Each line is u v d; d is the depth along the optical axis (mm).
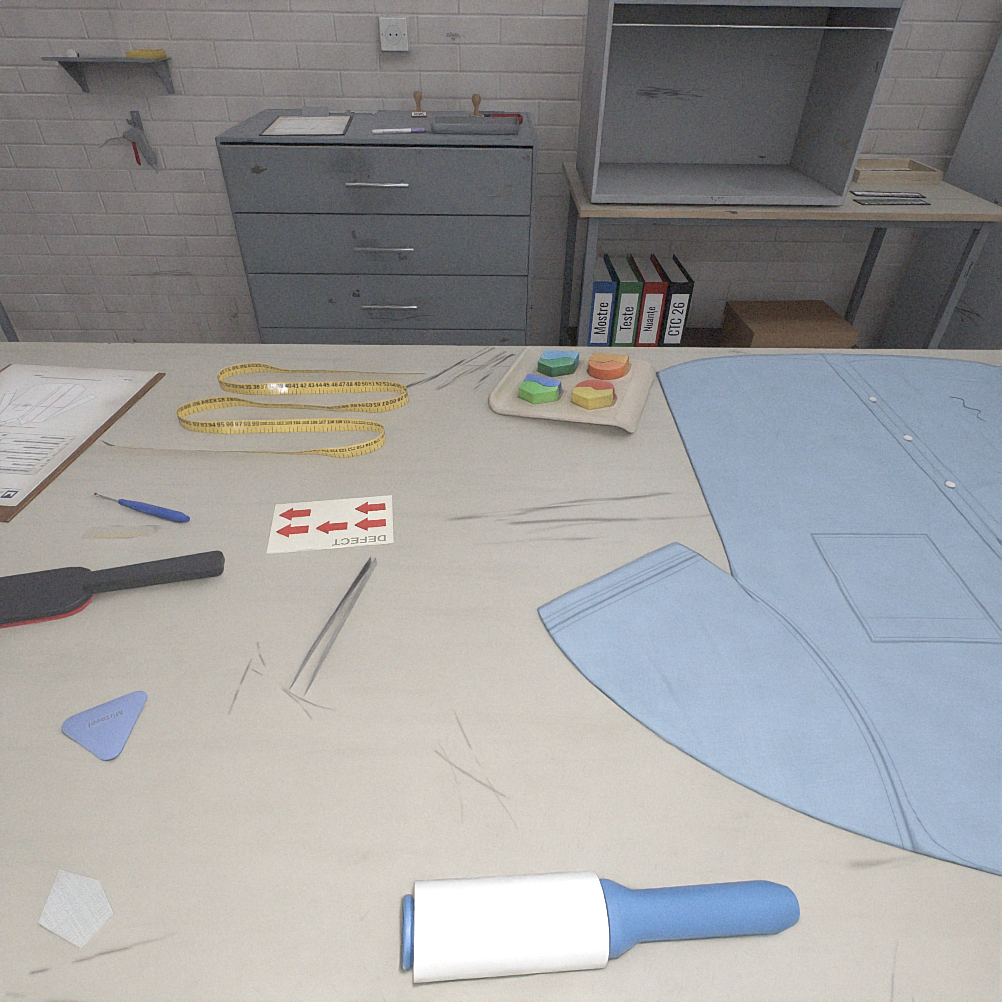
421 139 1758
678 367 935
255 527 658
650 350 988
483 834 424
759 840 423
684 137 2075
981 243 1885
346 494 702
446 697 505
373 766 460
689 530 663
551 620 562
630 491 713
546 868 408
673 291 2116
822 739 476
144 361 940
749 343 2215
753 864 411
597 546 642
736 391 883
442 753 468
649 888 378
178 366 929
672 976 364
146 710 493
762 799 444
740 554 632
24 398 846
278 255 1922
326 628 551
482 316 2041
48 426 794
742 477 729
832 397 872
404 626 560
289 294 1994
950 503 694
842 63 1806
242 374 913
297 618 565
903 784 450
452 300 2009
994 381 914
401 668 525
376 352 972
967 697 506
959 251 2170
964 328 2146
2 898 391
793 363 949
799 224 1851
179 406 843
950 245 2213
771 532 656
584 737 479
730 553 634
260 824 427
